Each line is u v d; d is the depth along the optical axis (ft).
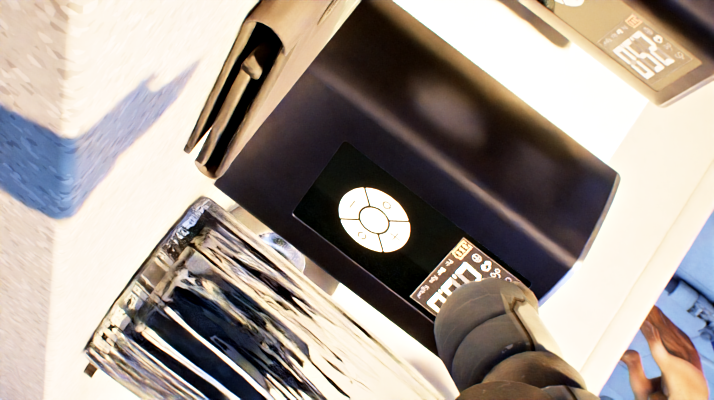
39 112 0.750
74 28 0.614
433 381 3.083
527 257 1.546
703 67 1.519
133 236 1.376
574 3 1.597
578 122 1.839
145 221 1.383
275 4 1.035
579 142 1.836
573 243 1.538
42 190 0.890
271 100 1.180
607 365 3.172
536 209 1.543
